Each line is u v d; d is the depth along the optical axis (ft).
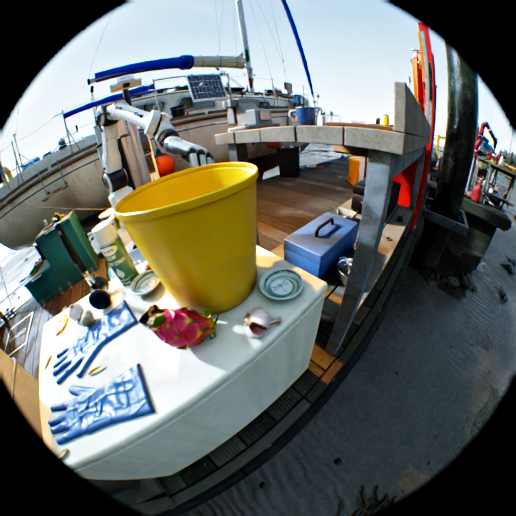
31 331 2.873
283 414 1.919
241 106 1.861
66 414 0.560
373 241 1.302
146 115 1.484
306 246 2.447
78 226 4.574
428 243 6.966
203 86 6.434
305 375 2.321
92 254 5.085
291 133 1.284
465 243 8.131
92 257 4.944
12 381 0.511
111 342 1.087
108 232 1.278
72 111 3.841
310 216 6.034
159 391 0.830
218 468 1.420
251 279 1.311
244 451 1.559
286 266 1.586
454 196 5.121
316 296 1.315
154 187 1.284
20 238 4.600
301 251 2.477
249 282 1.293
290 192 8.037
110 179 2.475
